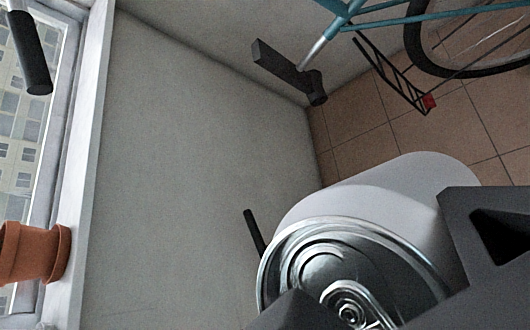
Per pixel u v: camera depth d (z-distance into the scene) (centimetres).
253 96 137.2
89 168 63.2
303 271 8.8
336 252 8.1
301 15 112.7
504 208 5.7
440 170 13.1
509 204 5.7
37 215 72.3
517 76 104.5
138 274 72.6
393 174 10.4
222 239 94.2
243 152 117.3
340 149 147.8
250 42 121.3
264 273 9.1
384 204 7.8
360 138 141.5
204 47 120.5
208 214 94.1
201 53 122.3
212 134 108.9
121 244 72.4
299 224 8.1
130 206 77.5
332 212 8.1
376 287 7.6
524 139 99.5
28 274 54.1
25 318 61.0
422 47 83.5
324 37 75.6
